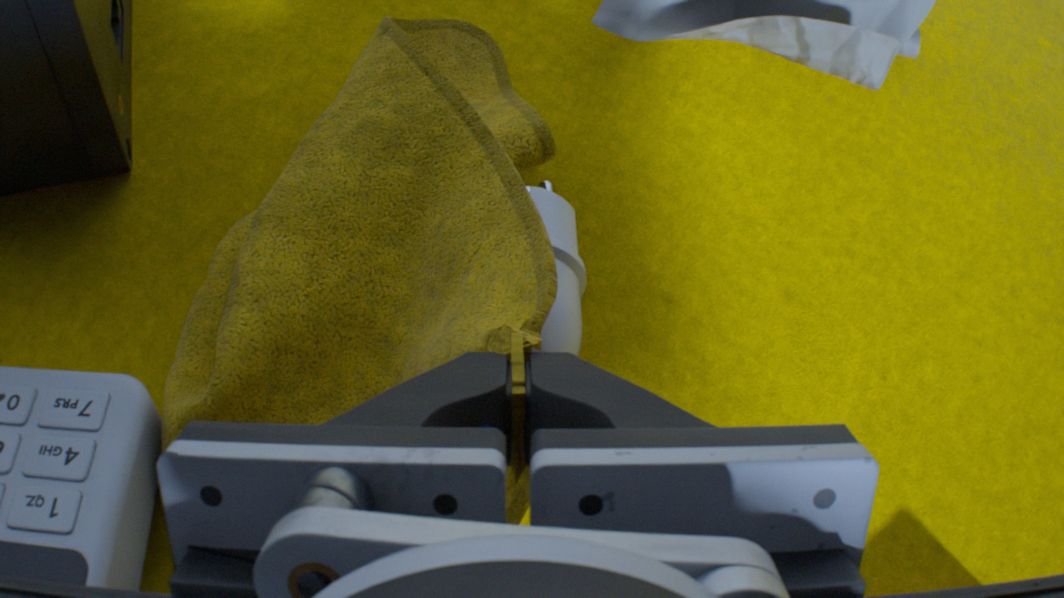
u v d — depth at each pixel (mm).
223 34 287
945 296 268
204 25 288
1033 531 234
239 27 289
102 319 238
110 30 238
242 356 204
